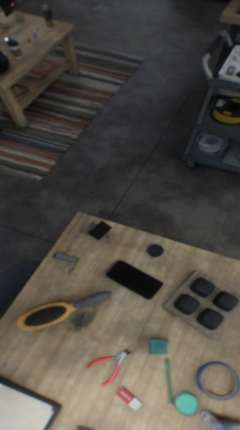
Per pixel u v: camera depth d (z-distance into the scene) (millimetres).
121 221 1703
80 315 748
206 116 1527
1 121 2097
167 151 1979
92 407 650
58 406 634
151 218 1715
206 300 761
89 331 729
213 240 1649
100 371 685
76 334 725
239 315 754
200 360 700
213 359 701
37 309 716
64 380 675
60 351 705
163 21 2816
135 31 2725
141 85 2331
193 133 1545
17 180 1841
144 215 1725
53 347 710
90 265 817
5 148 1968
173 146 2003
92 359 697
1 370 683
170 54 2550
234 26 1298
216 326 703
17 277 1056
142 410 648
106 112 2166
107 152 1967
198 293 759
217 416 645
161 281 797
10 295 1022
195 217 1723
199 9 2932
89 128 2079
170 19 2836
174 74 2409
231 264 824
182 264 822
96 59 2490
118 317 748
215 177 1874
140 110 2182
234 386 664
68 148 1981
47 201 1765
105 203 1763
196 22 2814
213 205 1767
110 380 669
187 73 2418
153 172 1887
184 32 2726
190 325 740
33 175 1855
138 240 858
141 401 656
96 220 890
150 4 2970
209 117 1524
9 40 1874
